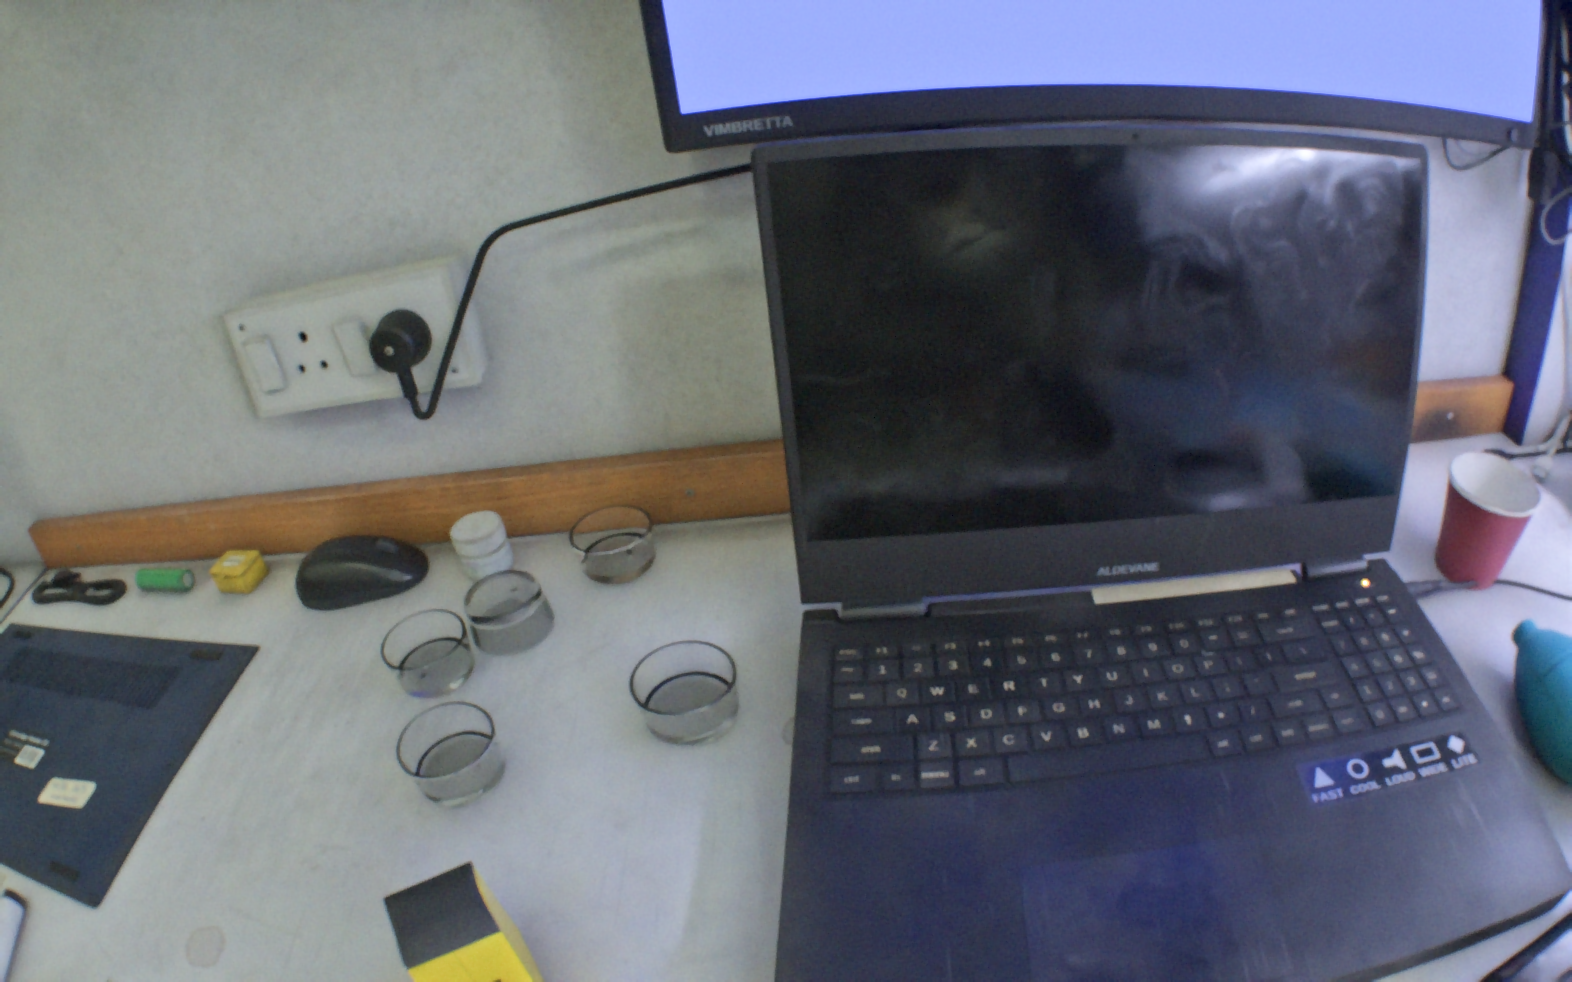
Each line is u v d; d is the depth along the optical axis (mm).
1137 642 410
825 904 310
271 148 473
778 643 481
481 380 531
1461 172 457
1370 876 262
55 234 492
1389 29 351
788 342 410
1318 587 418
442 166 486
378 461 598
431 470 601
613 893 346
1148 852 304
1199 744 345
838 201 382
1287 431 401
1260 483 414
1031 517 433
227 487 613
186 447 593
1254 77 380
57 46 414
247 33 431
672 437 585
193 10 417
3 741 430
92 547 628
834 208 384
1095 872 302
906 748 375
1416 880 252
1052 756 357
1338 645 376
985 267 387
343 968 309
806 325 406
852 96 403
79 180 471
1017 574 447
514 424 581
